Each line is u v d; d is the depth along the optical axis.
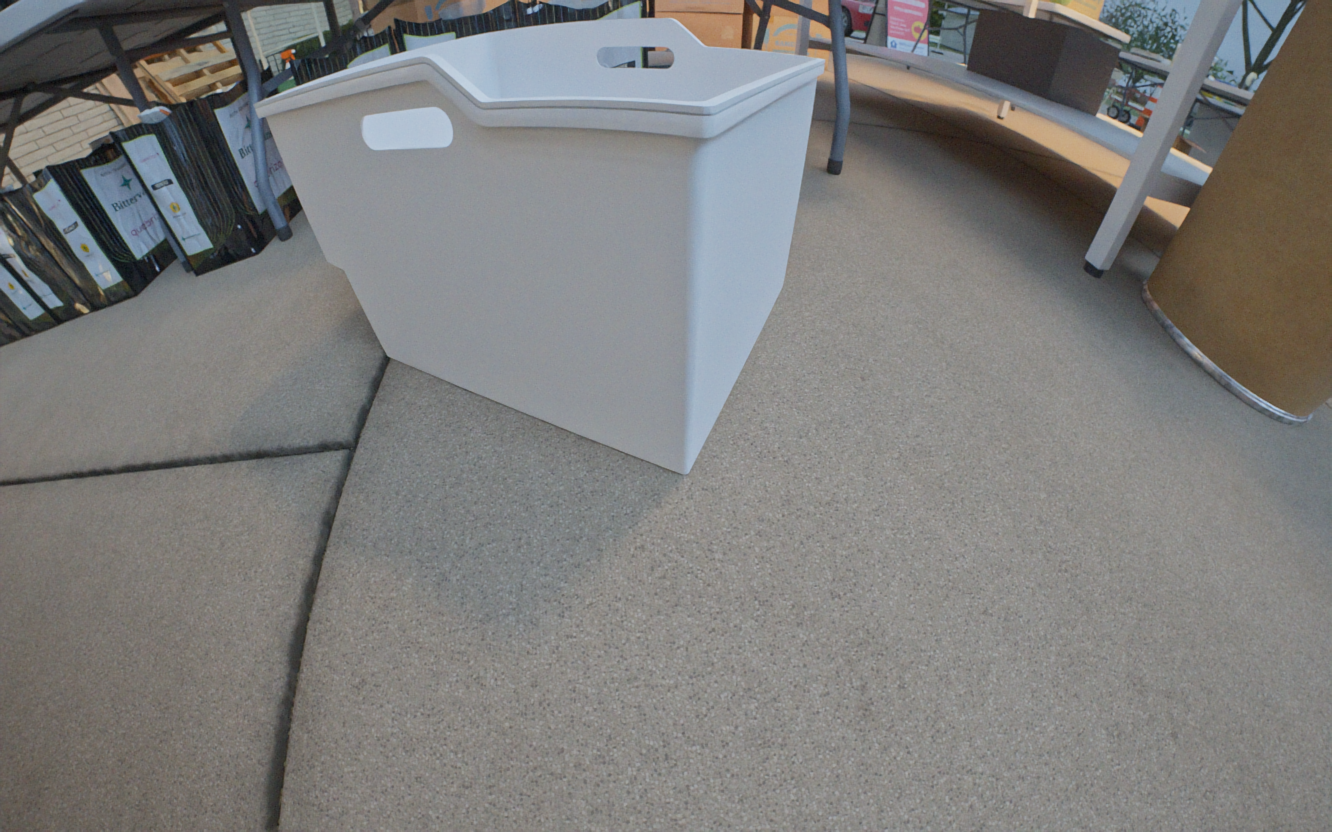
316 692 0.238
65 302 0.621
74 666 0.202
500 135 0.211
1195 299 0.470
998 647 0.260
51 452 0.366
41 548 0.268
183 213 0.598
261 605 0.275
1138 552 0.292
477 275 0.301
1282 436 0.371
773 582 0.307
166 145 0.500
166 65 1.982
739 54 0.379
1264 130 0.307
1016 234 0.725
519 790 0.213
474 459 0.379
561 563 0.318
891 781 0.211
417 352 0.429
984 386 0.437
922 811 0.195
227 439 0.391
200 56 2.247
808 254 0.612
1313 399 0.346
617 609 0.295
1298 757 0.145
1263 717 0.172
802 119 0.355
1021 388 0.435
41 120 1.398
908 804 0.200
